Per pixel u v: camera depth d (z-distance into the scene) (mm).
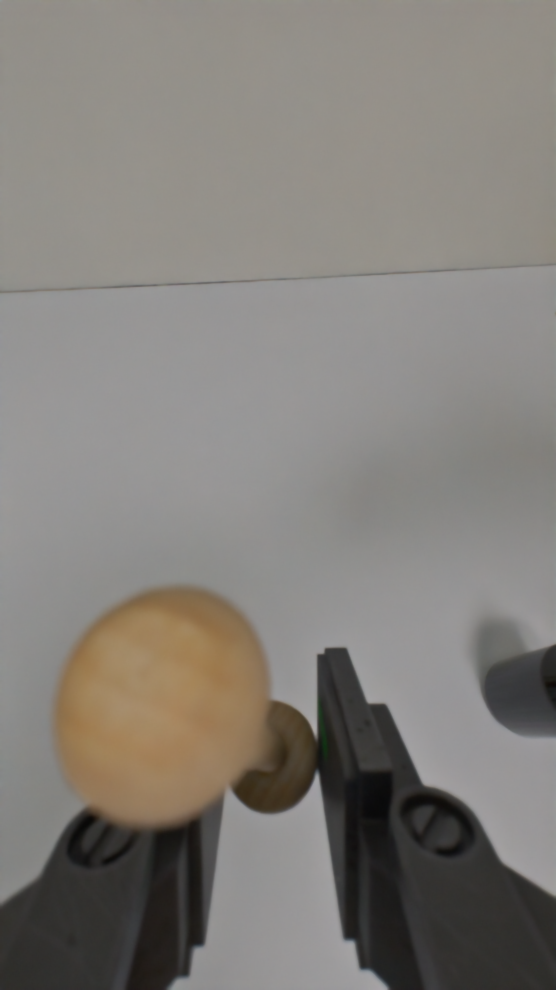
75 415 558
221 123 547
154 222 633
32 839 332
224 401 586
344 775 64
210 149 568
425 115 577
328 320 692
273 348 649
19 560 450
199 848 64
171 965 57
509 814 357
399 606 445
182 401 581
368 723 72
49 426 546
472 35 517
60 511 483
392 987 56
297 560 466
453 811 59
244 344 650
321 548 476
